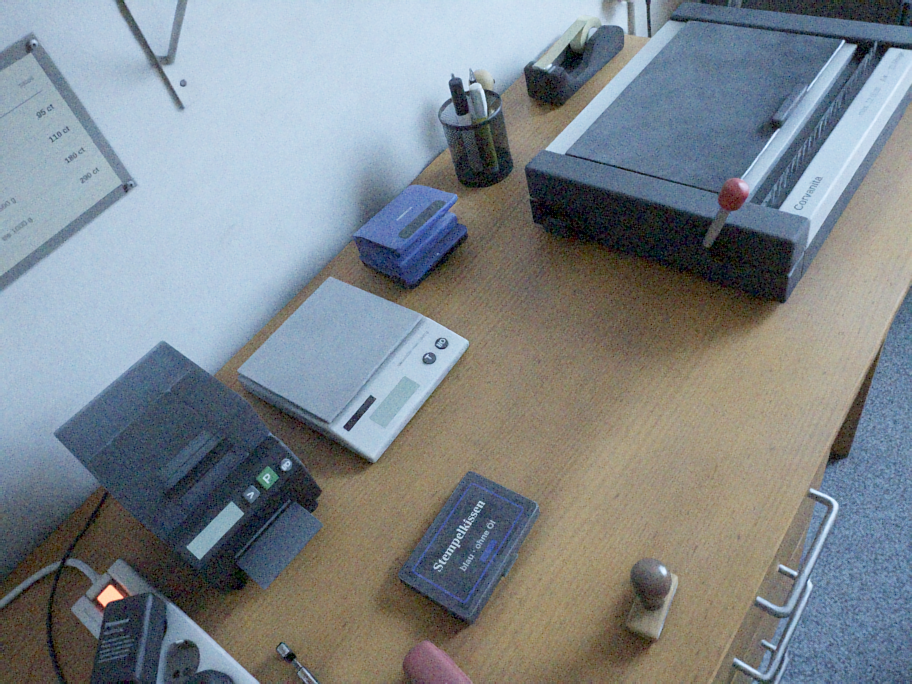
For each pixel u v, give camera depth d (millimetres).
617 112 854
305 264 927
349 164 929
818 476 883
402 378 753
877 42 830
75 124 648
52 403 723
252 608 647
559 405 714
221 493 630
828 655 1282
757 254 697
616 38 1077
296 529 654
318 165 889
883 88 780
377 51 902
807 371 677
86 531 743
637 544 607
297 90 828
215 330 851
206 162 768
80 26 628
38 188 642
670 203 730
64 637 670
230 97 764
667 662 543
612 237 811
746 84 833
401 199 891
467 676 569
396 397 741
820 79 817
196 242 791
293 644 617
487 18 1044
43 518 758
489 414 726
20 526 741
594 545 614
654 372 714
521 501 638
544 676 556
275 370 784
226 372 847
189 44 710
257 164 819
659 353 727
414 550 631
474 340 794
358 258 928
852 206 797
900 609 1304
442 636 593
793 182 729
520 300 817
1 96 596
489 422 719
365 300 824
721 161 757
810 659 1285
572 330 772
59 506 768
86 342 730
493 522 631
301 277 929
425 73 982
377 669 588
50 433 732
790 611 664
